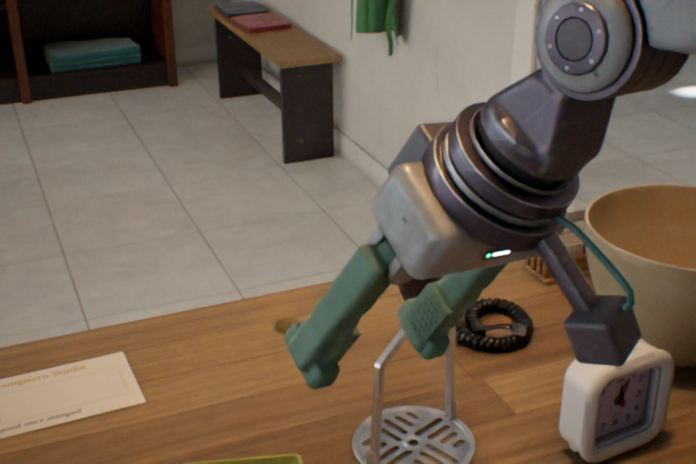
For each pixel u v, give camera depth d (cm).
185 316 92.5
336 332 47.4
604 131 41.2
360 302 45.8
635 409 74.3
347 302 45.9
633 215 91.4
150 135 411.3
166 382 82.5
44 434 76.0
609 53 35.8
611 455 72.5
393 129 339.3
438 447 74.2
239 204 345.1
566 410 72.0
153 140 405.7
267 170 374.8
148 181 364.8
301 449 74.3
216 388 81.6
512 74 256.9
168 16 460.3
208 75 493.2
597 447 72.1
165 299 282.7
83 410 78.6
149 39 495.2
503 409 78.9
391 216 43.5
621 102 451.9
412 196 42.4
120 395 80.5
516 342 86.4
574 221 99.0
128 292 286.6
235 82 456.5
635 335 42.8
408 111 325.3
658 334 80.3
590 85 36.8
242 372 83.8
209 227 327.6
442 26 292.6
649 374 73.3
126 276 295.7
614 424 73.7
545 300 95.2
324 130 381.4
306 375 50.0
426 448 74.1
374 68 345.6
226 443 74.9
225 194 353.4
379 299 95.5
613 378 69.1
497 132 40.3
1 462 72.9
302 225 329.0
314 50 373.2
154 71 471.5
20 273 297.6
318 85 372.7
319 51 371.9
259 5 437.3
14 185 361.4
